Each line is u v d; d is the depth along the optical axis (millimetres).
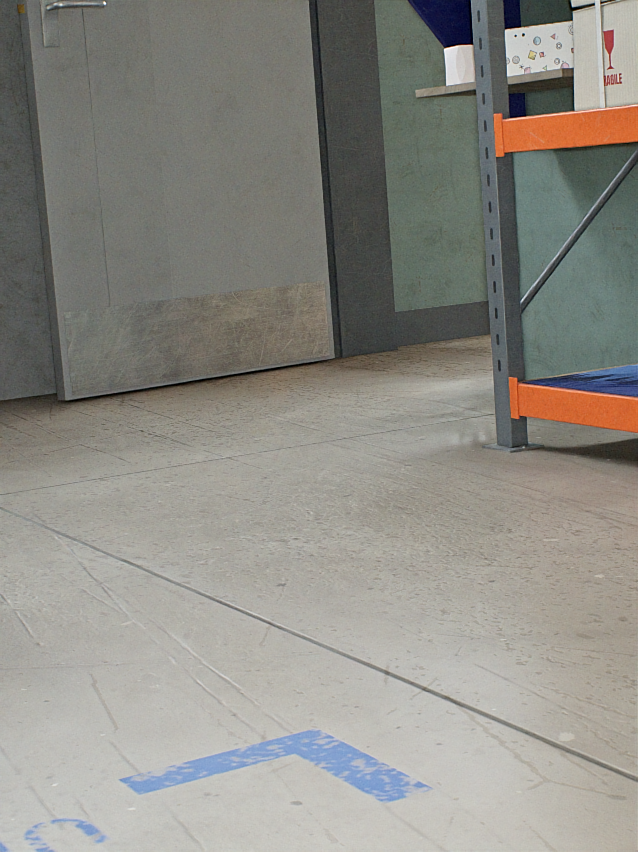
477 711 1648
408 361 4720
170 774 1532
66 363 4330
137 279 4443
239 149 4613
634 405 2807
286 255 4738
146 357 4476
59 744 1643
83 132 4311
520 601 2049
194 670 1860
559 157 3816
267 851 1343
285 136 4705
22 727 1705
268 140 4671
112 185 4375
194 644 1966
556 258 3169
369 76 4902
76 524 2737
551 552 2293
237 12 4576
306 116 4745
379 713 1665
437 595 2108
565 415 2979
